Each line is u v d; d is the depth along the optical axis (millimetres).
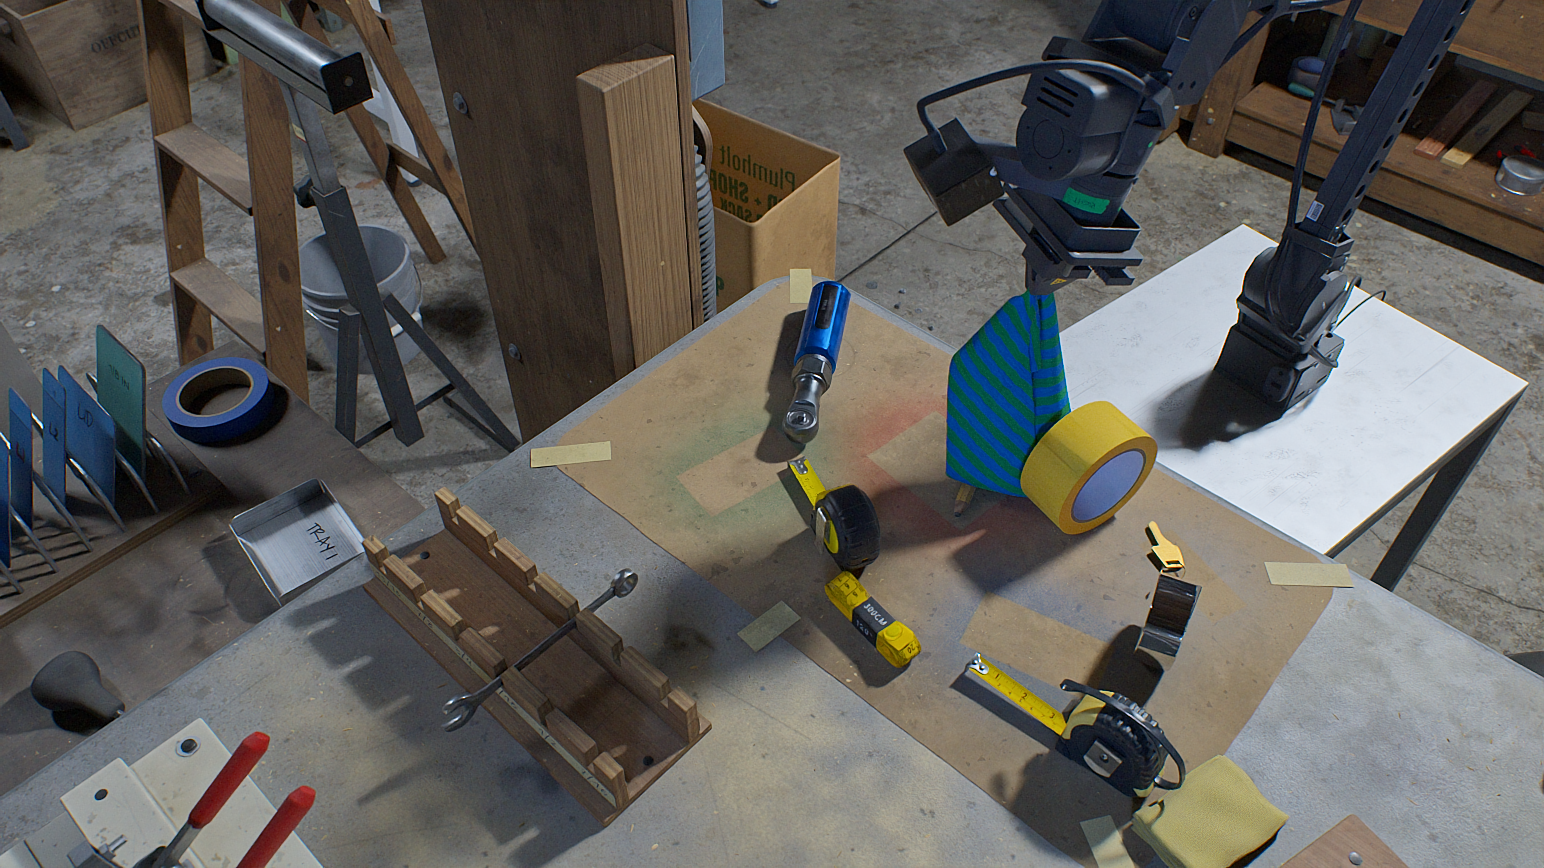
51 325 2609
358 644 932
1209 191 2980
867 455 1078
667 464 1070
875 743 869
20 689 1033
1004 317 938
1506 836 818
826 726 880
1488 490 2257
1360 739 872
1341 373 1357
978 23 3634
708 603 960
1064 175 777
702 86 1106
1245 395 1331
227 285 2265
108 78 3185
